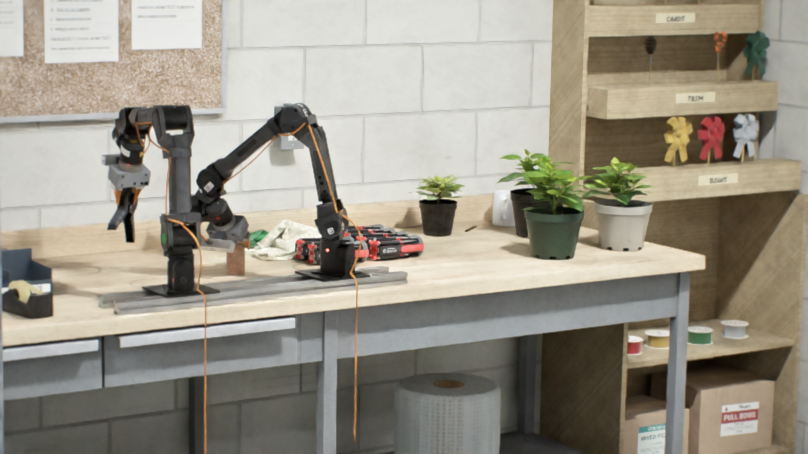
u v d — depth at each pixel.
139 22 5.314
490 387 5.525
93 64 5.262
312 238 5.301
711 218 6.562
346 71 5.716
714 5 6.250
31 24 5.150
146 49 5.341
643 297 5.456
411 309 5.033
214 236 5.000
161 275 5.052
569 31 6.026
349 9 5.691
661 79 6.354
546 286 5.213
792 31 6.283
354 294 4.883
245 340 4.766
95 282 4.942
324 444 4.937
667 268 5.436
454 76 5.927
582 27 5.972
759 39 6.257
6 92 5.140
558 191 5.350
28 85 5.170
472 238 5.712
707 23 6.244
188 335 4.640
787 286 6.335
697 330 6.238
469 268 5.237
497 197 5.930
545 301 5.269
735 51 6.459
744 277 6.501
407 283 5.003
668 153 5.980
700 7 6.218
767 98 6.283
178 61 5.398
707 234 6.562
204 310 4.658
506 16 5.999
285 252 5.323
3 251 4.781
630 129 6.314
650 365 6.004
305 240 5.293
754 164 6.132
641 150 6.352
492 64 5.997
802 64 6.256
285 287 4.798
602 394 6.019
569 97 6.050
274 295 4.783
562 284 5.241
